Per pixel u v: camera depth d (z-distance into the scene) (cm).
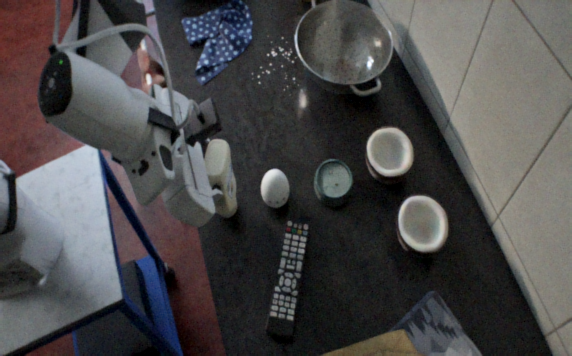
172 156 64.8
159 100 68.3
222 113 95.6
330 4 98.4
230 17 107.4
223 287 78.1
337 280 78.3
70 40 54.7
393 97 96.7
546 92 59.2
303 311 76.0
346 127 93.2
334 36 101.8
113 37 55.4
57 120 48.5
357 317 75.3
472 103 78.3
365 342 73.0
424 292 76.9
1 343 82.3
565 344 67.2
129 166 58.9
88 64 50.0
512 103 67.3
